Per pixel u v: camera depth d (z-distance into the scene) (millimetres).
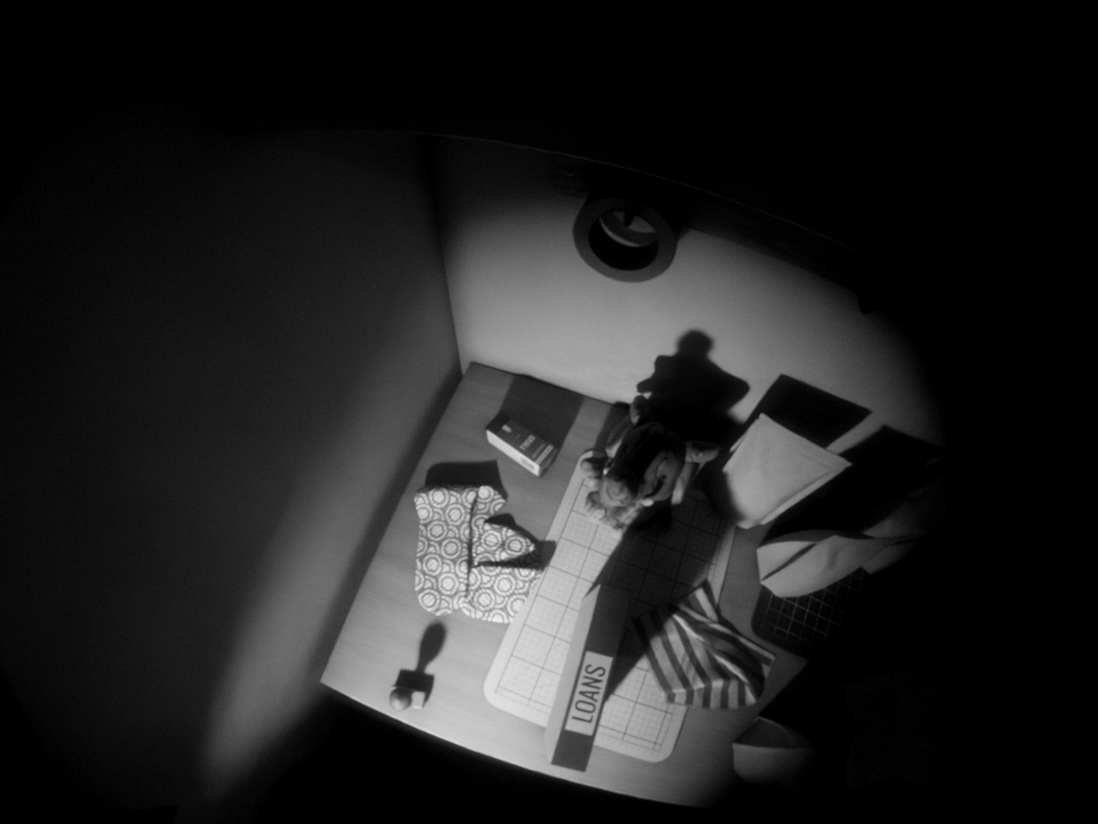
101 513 205
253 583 406
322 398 454
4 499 114
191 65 145
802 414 665
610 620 478
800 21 228
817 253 410
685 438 798
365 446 588
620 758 545
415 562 661
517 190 491
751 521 693
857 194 155
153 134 153
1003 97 155
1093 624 441
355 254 421
